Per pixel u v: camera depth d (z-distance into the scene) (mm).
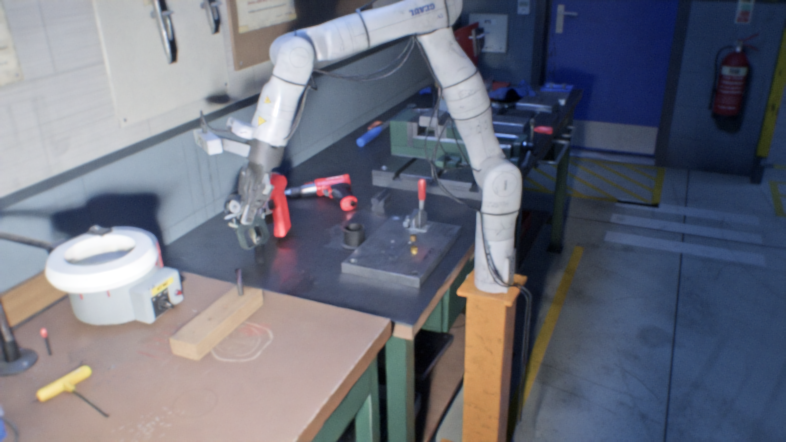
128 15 1460
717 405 2372
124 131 1523
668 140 4527
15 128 1268
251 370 1162
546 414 2348
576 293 3096
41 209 1350
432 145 2102
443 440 2222
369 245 1632
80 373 1133
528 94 2895
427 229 1703
